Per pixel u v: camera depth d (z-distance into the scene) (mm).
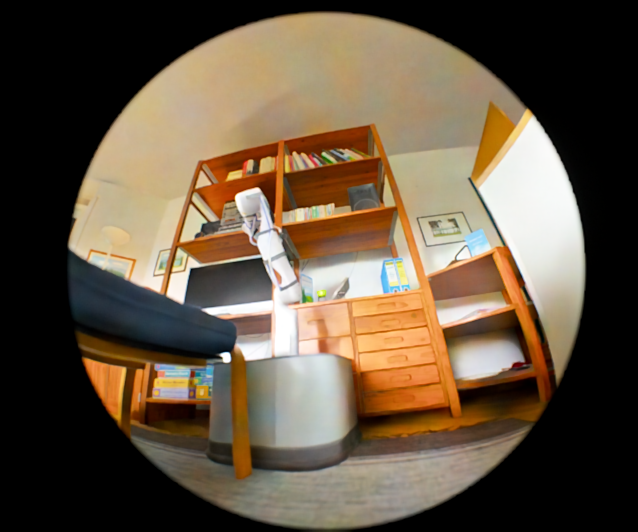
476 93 1889
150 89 1598
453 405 949
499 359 1495
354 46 1562
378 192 2057
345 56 1633
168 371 1224
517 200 716
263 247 917
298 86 1832
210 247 1715
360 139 2047
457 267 1171
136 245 2394
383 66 1713
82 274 258
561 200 544
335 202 2132
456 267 1170
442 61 1642
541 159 593
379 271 1945
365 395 1030
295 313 934
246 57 1564
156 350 444
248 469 488
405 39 1493
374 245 1882
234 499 348
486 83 1773
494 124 1547
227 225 1748
